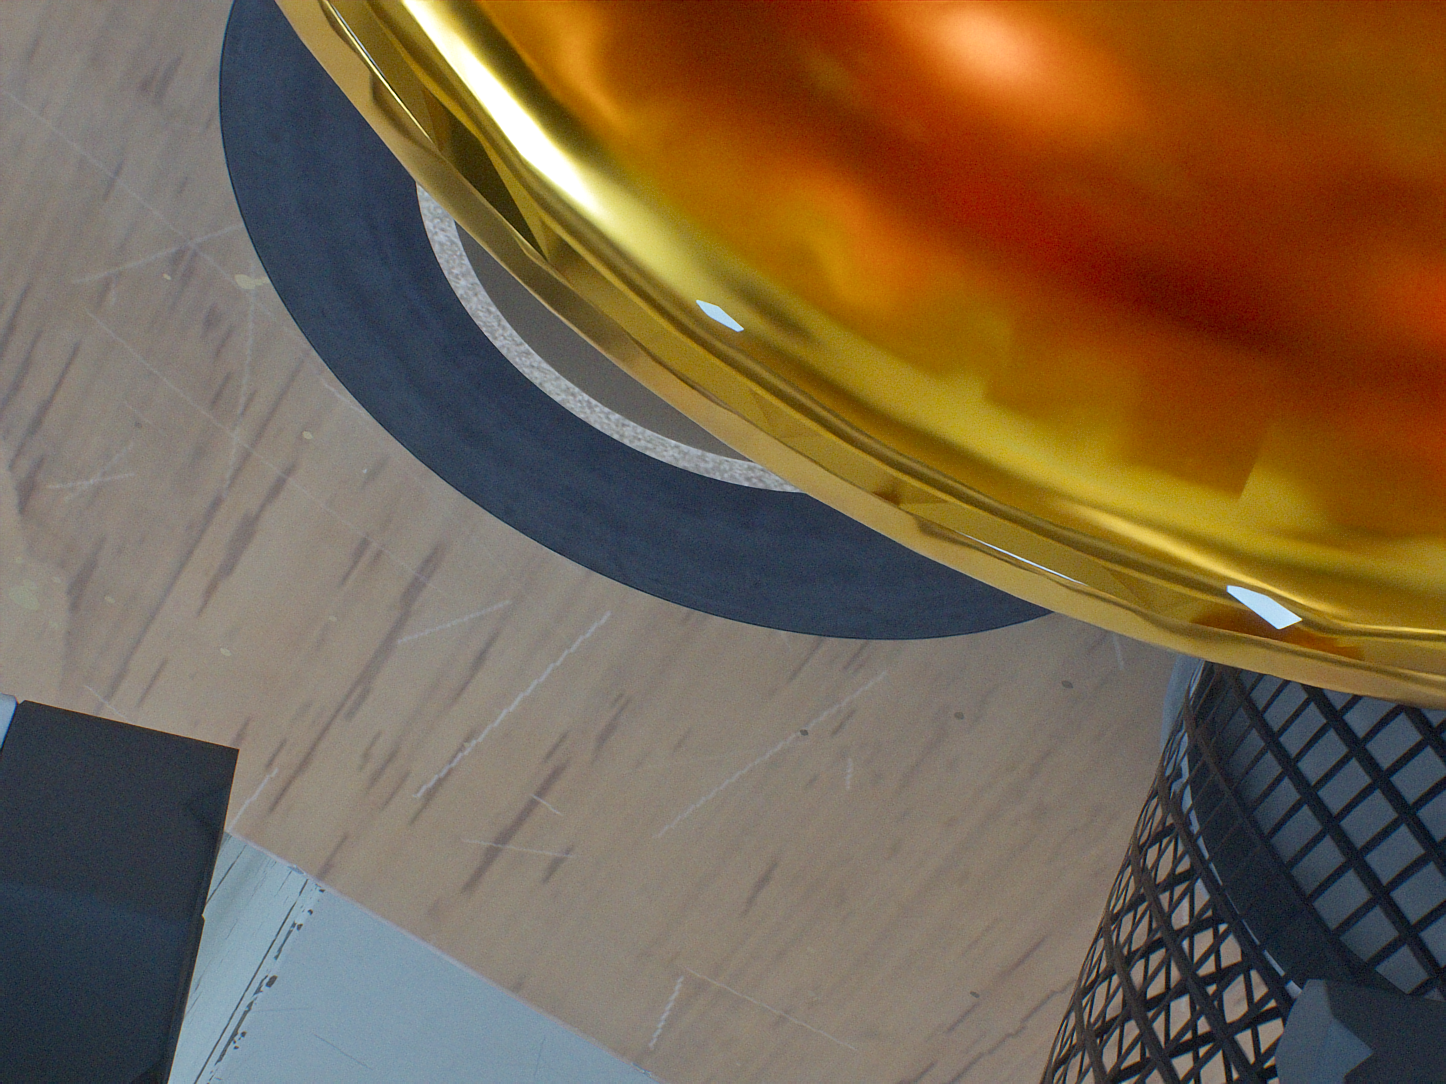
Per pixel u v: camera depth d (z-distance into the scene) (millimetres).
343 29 150
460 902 364
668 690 333
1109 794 323
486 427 288
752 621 293
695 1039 366
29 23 304
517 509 293
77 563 349
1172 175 163
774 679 327
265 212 280
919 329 158
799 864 343
